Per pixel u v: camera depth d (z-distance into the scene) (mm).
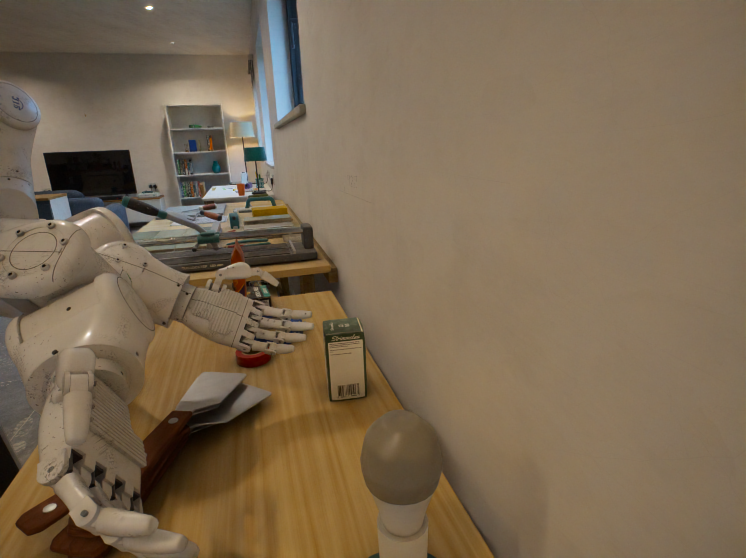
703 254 241
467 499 589
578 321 342
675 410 268
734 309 228
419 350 708
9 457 833
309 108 1538
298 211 2287
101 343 345
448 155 529
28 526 424
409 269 711
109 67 6479
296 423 625
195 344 891
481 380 511
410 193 668
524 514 452
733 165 221
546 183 361
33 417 2009
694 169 240
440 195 563
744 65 211
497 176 430
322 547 431
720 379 239
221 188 4629
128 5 4357
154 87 6698
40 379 333
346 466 538
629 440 306
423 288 659
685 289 253
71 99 6462
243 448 577
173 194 7171
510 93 394
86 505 233
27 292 385
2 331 3014
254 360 786
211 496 499
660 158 259
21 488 522
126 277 480
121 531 221
